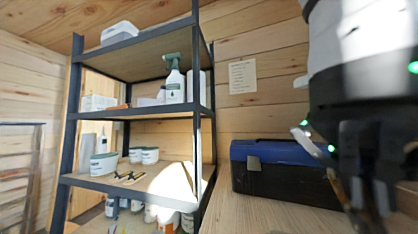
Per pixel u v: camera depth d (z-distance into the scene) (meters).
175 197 0.387
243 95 0.689
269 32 0.673
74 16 0.923
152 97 0.925
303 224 0.259
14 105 1.086
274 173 0.341
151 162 0.730
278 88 0.631
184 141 0.793
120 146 0.993
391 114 0.108
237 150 0.381
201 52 0.614
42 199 1.208
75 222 1.253
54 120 1.291
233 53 0.734
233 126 0.692
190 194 0.402
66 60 1.406
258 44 0.688
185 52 0.612
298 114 0.591
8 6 0.876
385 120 0.106
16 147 1.086
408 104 0.104
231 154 0.387
